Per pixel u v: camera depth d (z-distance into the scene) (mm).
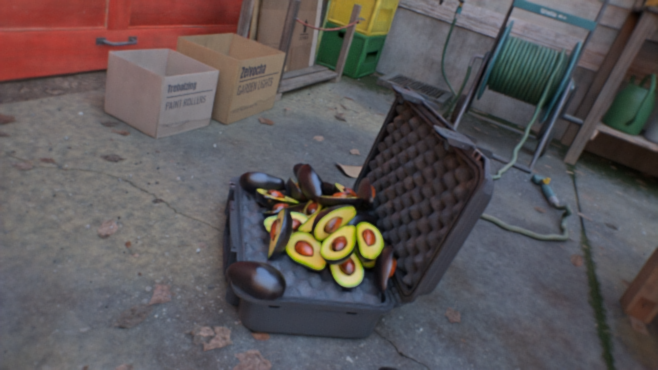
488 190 808
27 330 747
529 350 1056
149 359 762
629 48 2340
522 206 1834
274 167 1523
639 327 1261
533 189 2052
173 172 1314
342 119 2163
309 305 848
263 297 813
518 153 2507
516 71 2209
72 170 1183
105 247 967
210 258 1030
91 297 842
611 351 1141
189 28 2195
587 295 1353
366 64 3057
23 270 853
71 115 1448
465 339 1028
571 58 2157
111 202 1110
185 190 1248
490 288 1241
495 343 1045
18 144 1220
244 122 1799
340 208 940
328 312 870
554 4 2876
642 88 2553
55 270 874
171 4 2040
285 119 1958
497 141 2606
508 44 2226
